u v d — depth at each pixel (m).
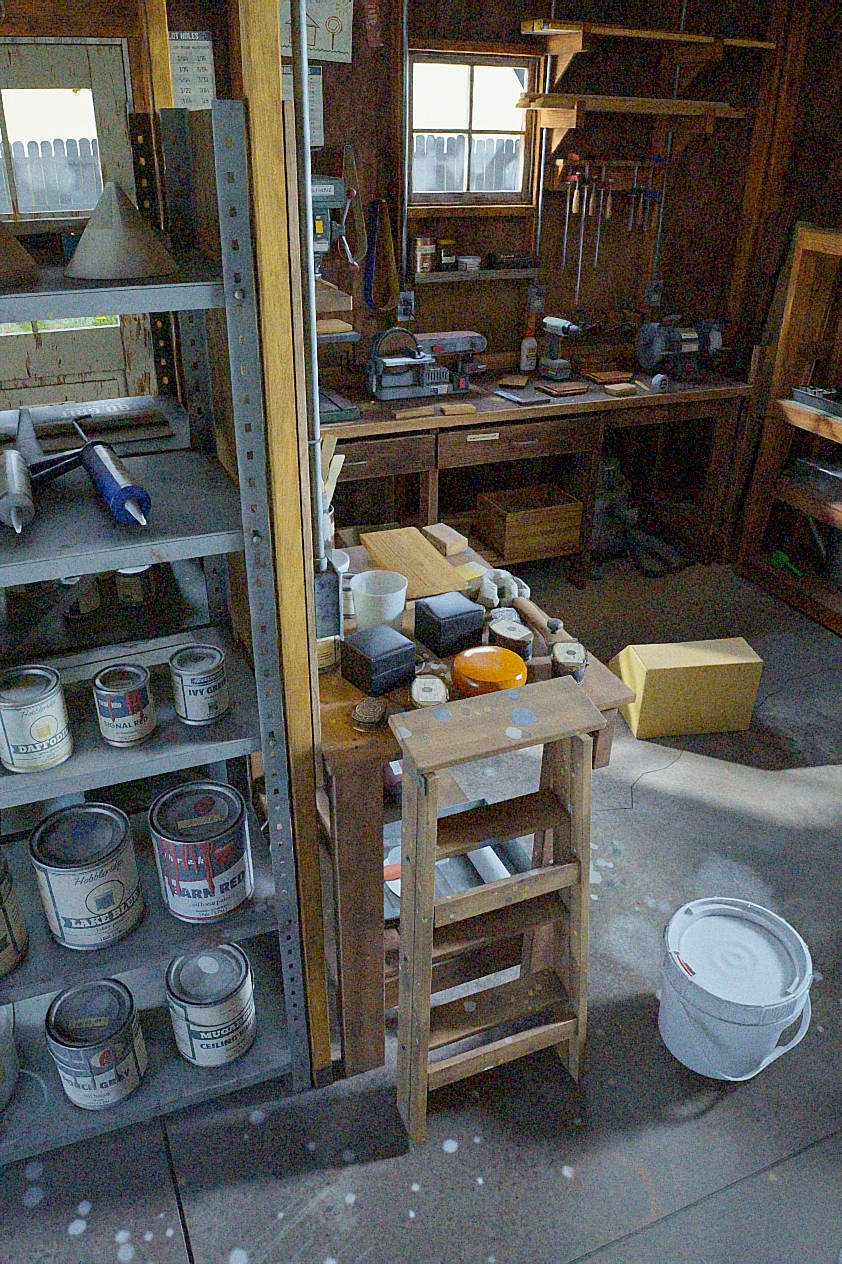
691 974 1.831
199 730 1.444
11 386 3.280
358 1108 1.849
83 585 1.610
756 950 1.920
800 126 3.932
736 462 3.979
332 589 1.351
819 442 3.908
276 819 1.521
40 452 1.556
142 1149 1.759
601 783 2.796
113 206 1.118
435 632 1.771
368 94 3.360
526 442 3.452
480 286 3.883
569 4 3.481
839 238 3.241
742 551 4.042
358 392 3.583
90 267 1.116
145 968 2.033
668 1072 1.926
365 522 4.189
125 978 2.007
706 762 2.893
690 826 2.625
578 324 3.982
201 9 3.027
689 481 4.827
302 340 1.166
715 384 3.780
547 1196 1.691
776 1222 1.641
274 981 2.010
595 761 1.738
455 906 1.557
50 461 1.439
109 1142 1.770
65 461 1.430
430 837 1.476
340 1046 1.979
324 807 2.322
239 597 1.881
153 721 1.424
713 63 3.816
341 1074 1.918
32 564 1.174
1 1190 1.675
